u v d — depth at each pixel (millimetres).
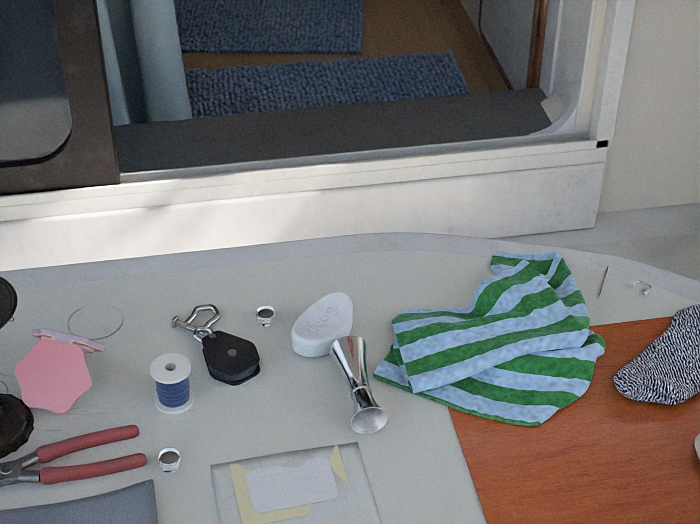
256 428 1230
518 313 1315
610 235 2691
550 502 1152
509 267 1425
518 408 1246
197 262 1446
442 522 1135
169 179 2482
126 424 1234
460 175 2558
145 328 1350
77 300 1388
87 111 2318
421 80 3197
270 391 1272
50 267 1437
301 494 1159
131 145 2579
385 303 1386
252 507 1147
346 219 2566
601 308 1381
